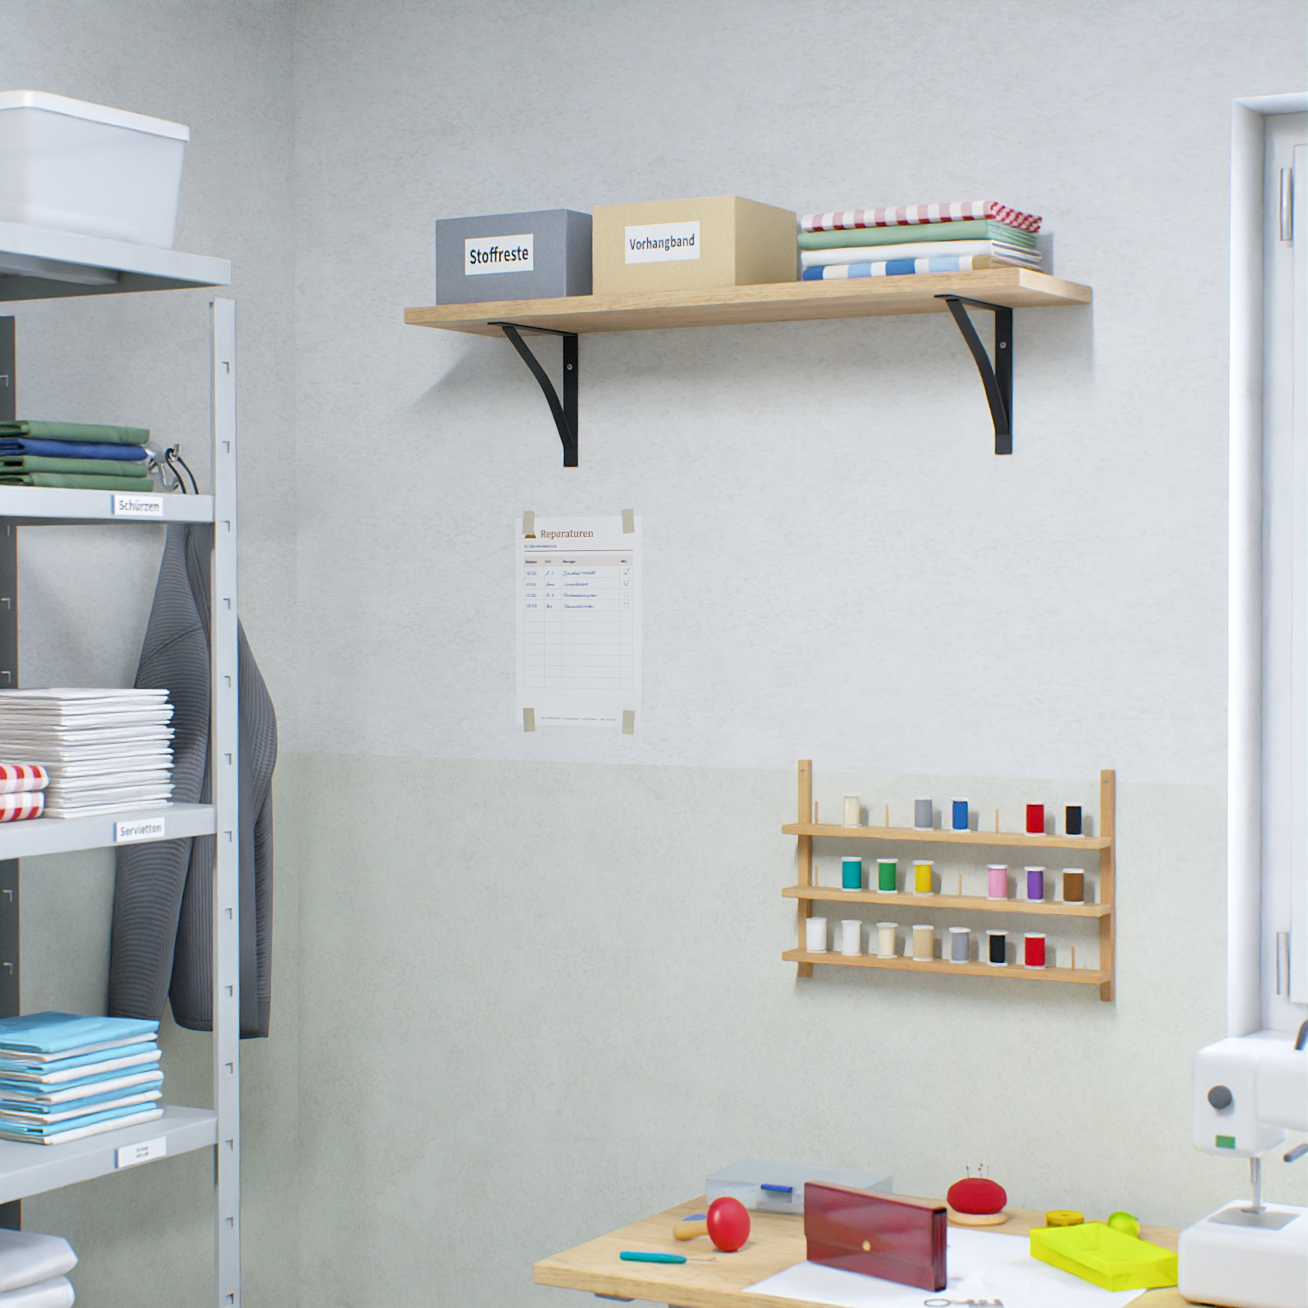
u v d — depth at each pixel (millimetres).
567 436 3826
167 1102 3848
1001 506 3517
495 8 3892
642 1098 3808
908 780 3592
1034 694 3500
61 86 3638
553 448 3859
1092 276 3449
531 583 3882
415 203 3969
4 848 2988
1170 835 3413
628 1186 3823
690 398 3745
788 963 3688
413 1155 4008
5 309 3550
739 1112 3731
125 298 3753
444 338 3949
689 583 3752
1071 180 3460
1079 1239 3244
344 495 4045
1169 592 3406
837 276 3391
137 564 3780
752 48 3685
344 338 4039
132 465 3243
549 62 3848
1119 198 3428
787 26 3658
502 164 3892
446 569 3956
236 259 3961
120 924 3707
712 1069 3751
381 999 4031
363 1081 4050
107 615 3727
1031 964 3453
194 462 3884
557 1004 3876
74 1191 3683
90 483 3169
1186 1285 2999
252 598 4001
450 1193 3976
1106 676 3451
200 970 3711
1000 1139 3537
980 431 3530
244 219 3976
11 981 3526
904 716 3593
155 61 3803
